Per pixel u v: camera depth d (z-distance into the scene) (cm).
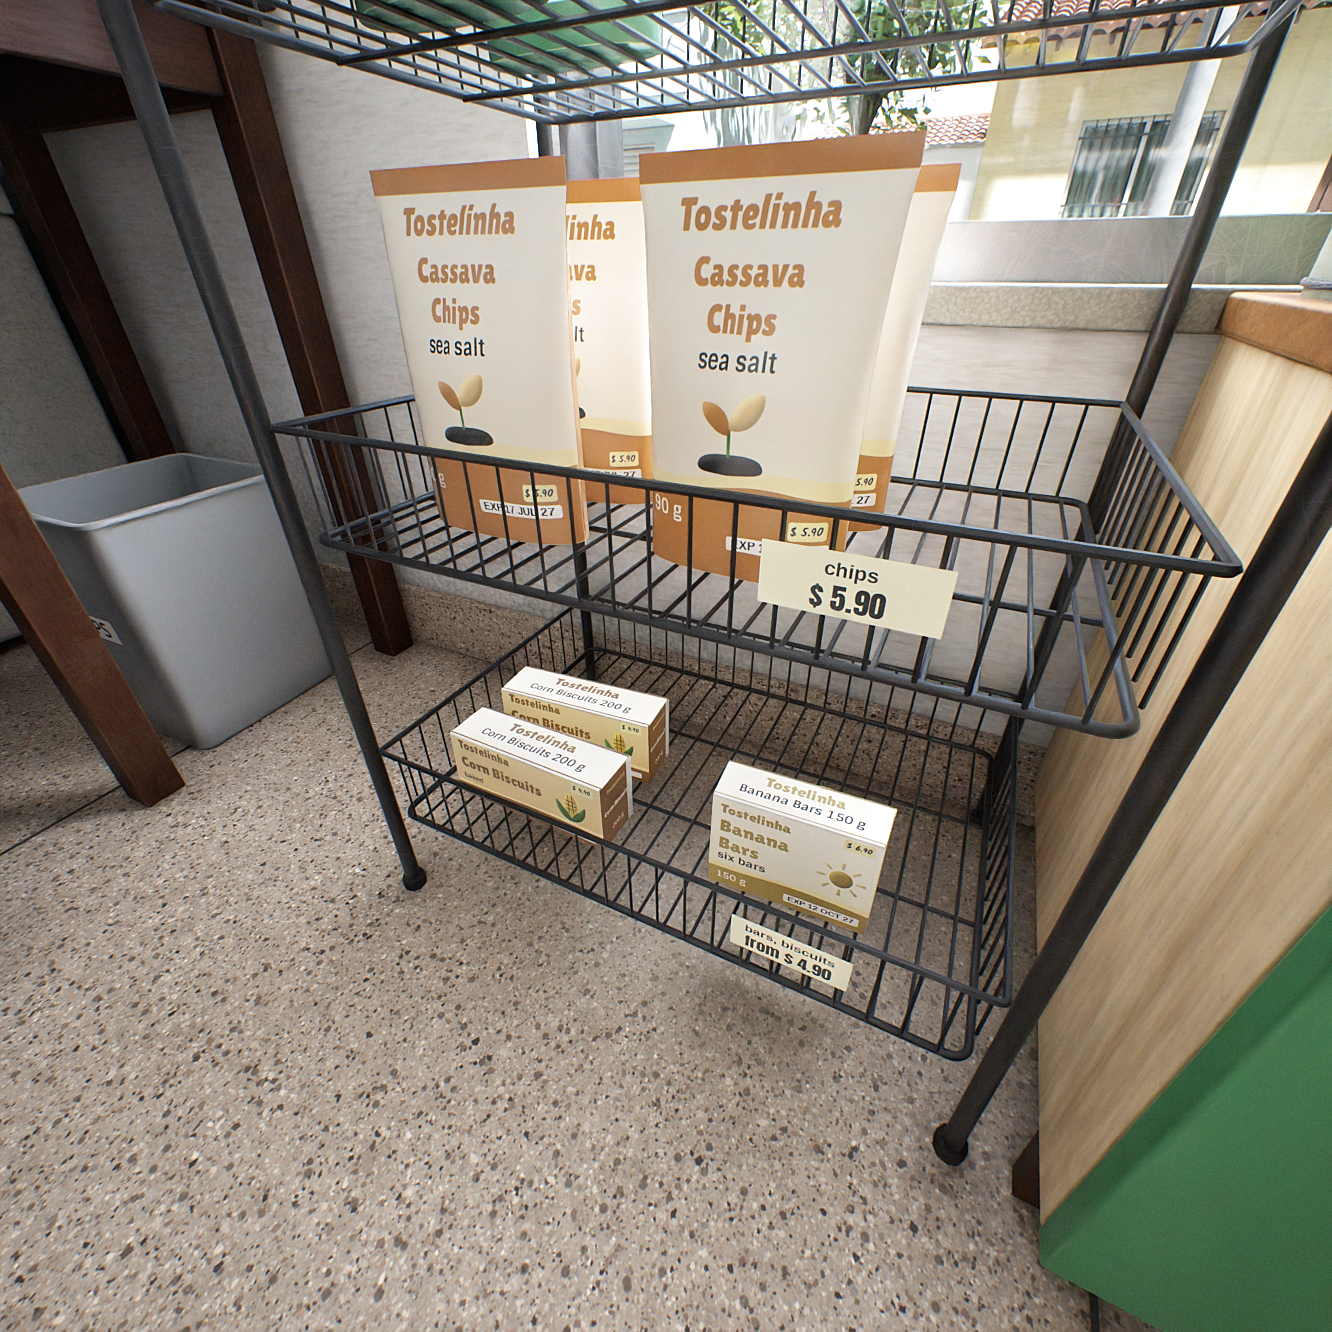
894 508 58.6
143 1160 42.2
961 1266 37.8
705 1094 45.6
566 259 33.5
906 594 25.1
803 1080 46.4
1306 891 20.1
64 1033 49.2
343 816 68.6
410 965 54.0
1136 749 37.8
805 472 31.3
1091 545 21.6
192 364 93.9
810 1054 47.9
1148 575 21.3
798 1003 51.2
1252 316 35.5
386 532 92.8
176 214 31.9
